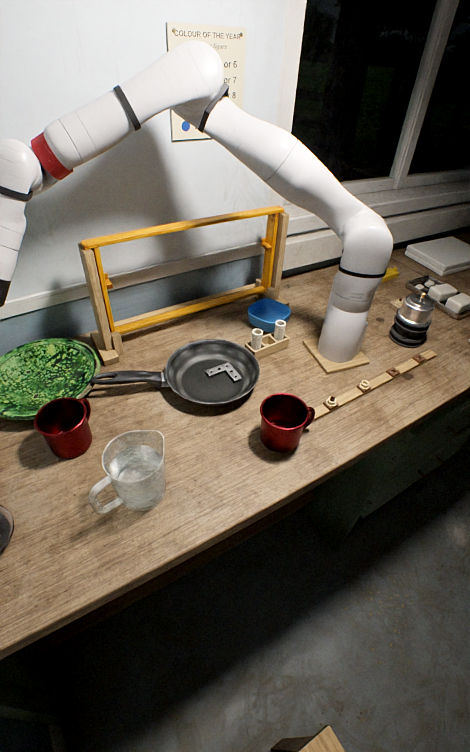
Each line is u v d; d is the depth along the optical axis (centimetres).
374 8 413.1
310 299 111.0
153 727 101.6
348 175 530.3
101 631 118.8
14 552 54.3
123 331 88.1
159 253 92.3
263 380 84.8
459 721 104.8
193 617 123.8
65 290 84.5
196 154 81.7
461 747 100.4
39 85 59.9
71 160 55.1
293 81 82.0
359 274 72.8
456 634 122.3
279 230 93.0
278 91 82.1
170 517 60.2
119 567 53.9
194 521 59.9
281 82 80.8
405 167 128.7
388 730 103.1
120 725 101.4
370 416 78.3
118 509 60.6
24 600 49.6
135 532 58.0
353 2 410.5
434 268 129.0
